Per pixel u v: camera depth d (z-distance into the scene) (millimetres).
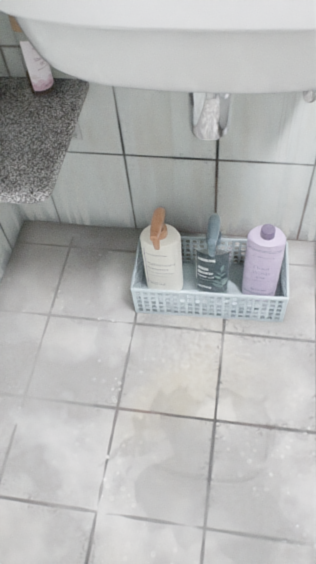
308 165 1083
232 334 1158
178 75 502
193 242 1311
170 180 1181
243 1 406
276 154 1072
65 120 925
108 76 521
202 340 1159
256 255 1060
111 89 1000
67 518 976
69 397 1107
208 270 1124
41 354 1168
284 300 1088
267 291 1159
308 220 1222
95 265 1293
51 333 1195
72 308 1228
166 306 1206
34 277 1286
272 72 485
